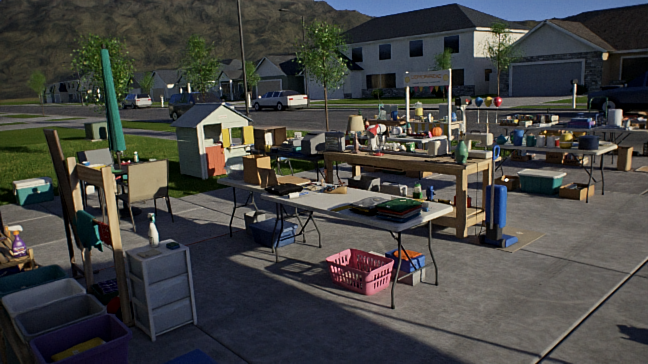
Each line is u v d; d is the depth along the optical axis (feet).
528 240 17.463
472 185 26.655
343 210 13.688
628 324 11.468
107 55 22.763
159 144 55.305
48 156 48.749
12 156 50.966
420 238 18.364
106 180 11.827
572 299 12.860
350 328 11.969
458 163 17.560
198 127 31.914
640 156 32.515
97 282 15.751
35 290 9.928
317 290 14.257
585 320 11.765
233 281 15.245
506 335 11.272
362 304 13.215
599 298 12.836
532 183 24.164
